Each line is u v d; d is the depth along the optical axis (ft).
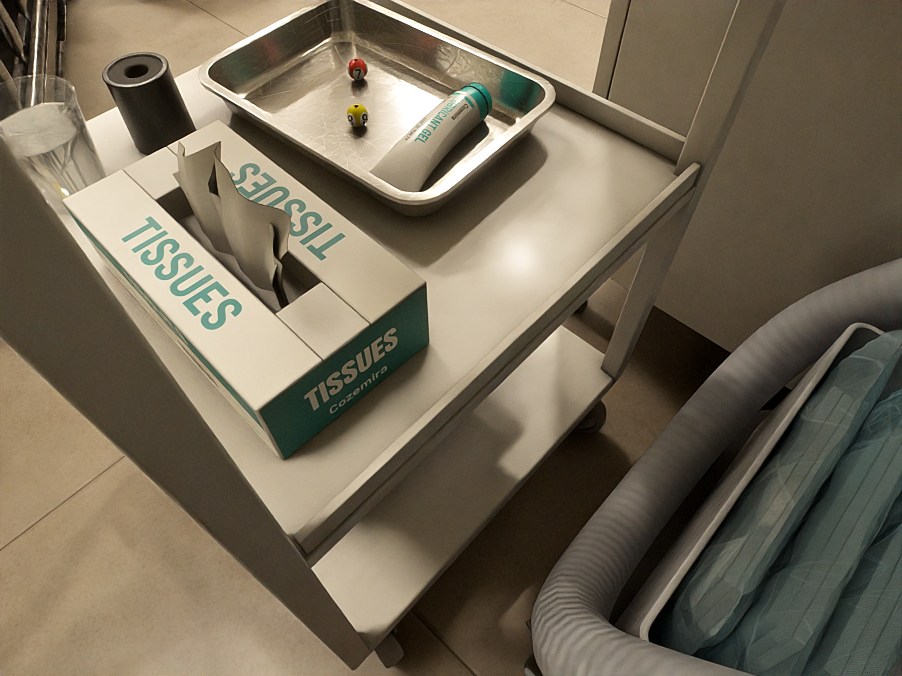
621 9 1.880
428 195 1.356
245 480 0.718
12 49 3.588
